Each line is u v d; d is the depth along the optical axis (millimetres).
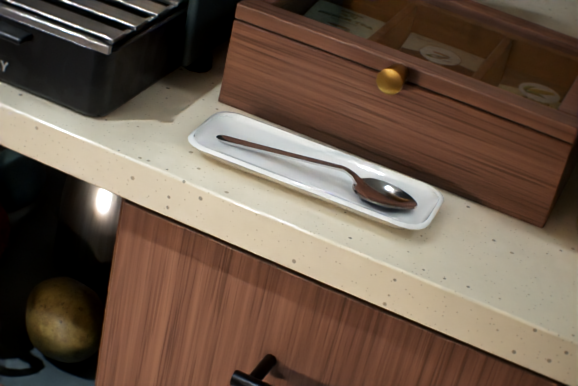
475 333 688
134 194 749
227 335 798
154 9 800
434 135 769
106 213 1143
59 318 1036
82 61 751
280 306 770
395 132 779
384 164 792
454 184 777
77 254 1174
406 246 715
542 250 742
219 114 786
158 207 745
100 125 766
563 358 671
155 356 832
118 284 819
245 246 730
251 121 788
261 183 744
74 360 1047
